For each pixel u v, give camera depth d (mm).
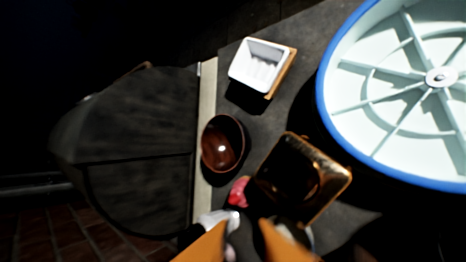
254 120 356
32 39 2490
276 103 327
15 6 2368
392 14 212
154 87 374
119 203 326
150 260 454
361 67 228
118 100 317
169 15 2487
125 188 335
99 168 301
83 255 462
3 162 2060
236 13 1635
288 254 72
